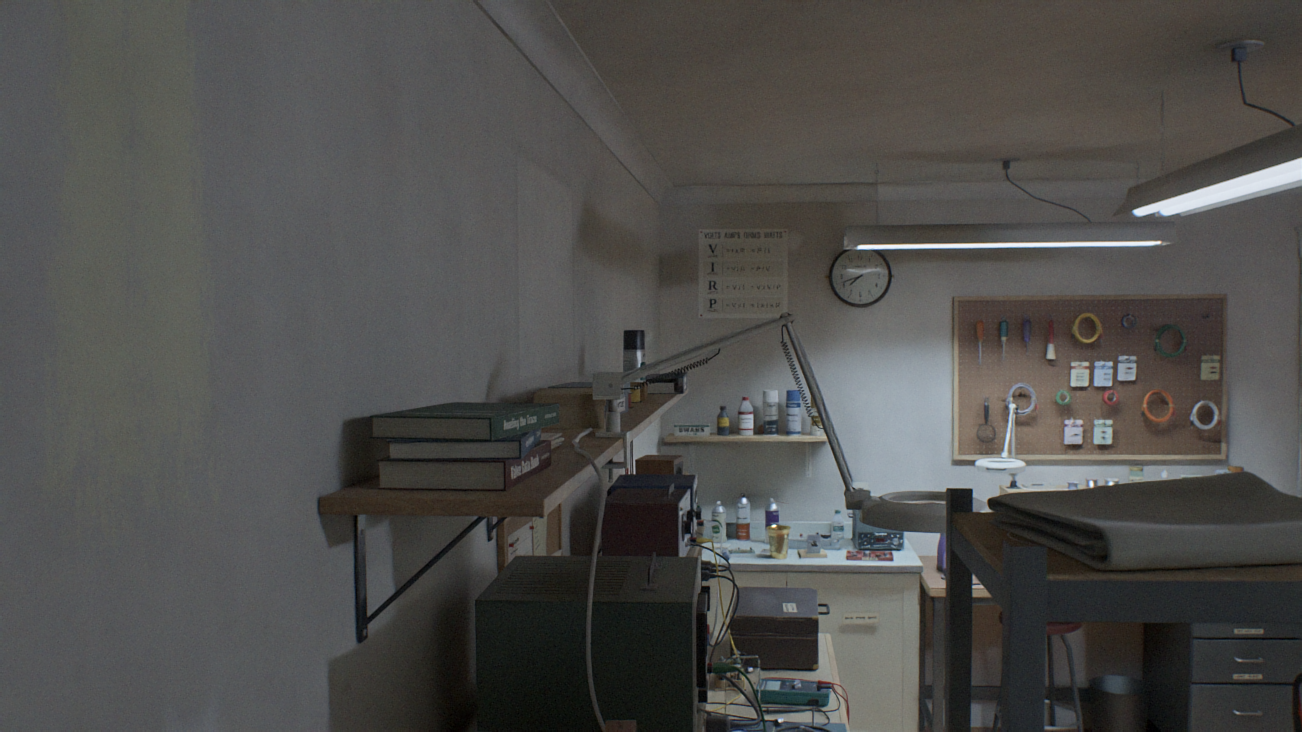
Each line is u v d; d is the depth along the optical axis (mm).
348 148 1266
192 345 916
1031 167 4346
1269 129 3471
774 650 2895
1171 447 4738
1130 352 4743
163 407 870
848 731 2453
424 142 1552
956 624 1397
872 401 4890
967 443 4832
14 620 689
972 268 4823
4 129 683
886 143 3752
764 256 4918
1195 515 1202
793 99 3005
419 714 1511
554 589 1591
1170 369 4727
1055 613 1022
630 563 1762
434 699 1580
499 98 1993
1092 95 2956
